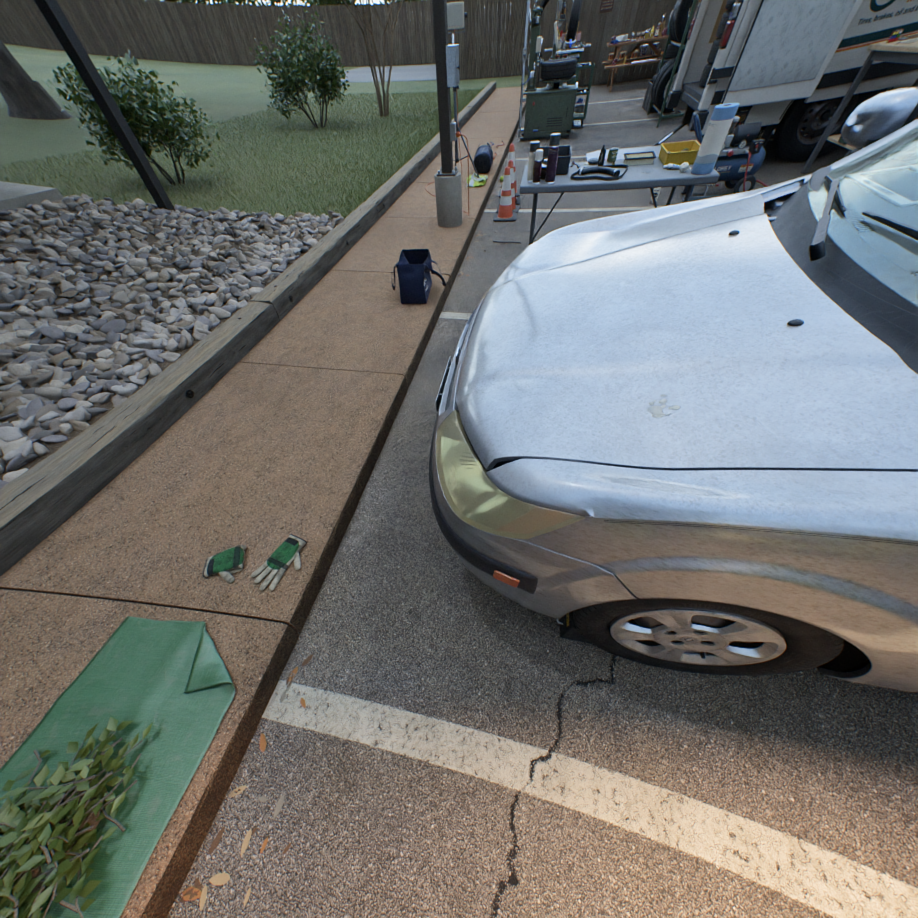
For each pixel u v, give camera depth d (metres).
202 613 1.407
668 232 1.473
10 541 1.582
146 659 1.314
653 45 10.866
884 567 0.716
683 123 6.099
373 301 3.103
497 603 1.470
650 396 0.948
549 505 0.839
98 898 0.988
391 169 6.146
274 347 2.671
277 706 1.284
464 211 4.577
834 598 0.769
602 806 1.093
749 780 1.127
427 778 1.143
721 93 4.812
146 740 1.168
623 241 1.534
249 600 1.428
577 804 1.096
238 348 2.564
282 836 1.090
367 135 8.135
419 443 2.096
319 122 9.583
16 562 1.608
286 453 1.948
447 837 1.066
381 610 1.474
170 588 1.481
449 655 1.355
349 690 1.300
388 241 4.033
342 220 4.107
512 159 4.751
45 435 1.889
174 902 1.042
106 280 3.180
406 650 1.373
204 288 2.955
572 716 1.223
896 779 1.139
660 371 0.981
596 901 0.994
